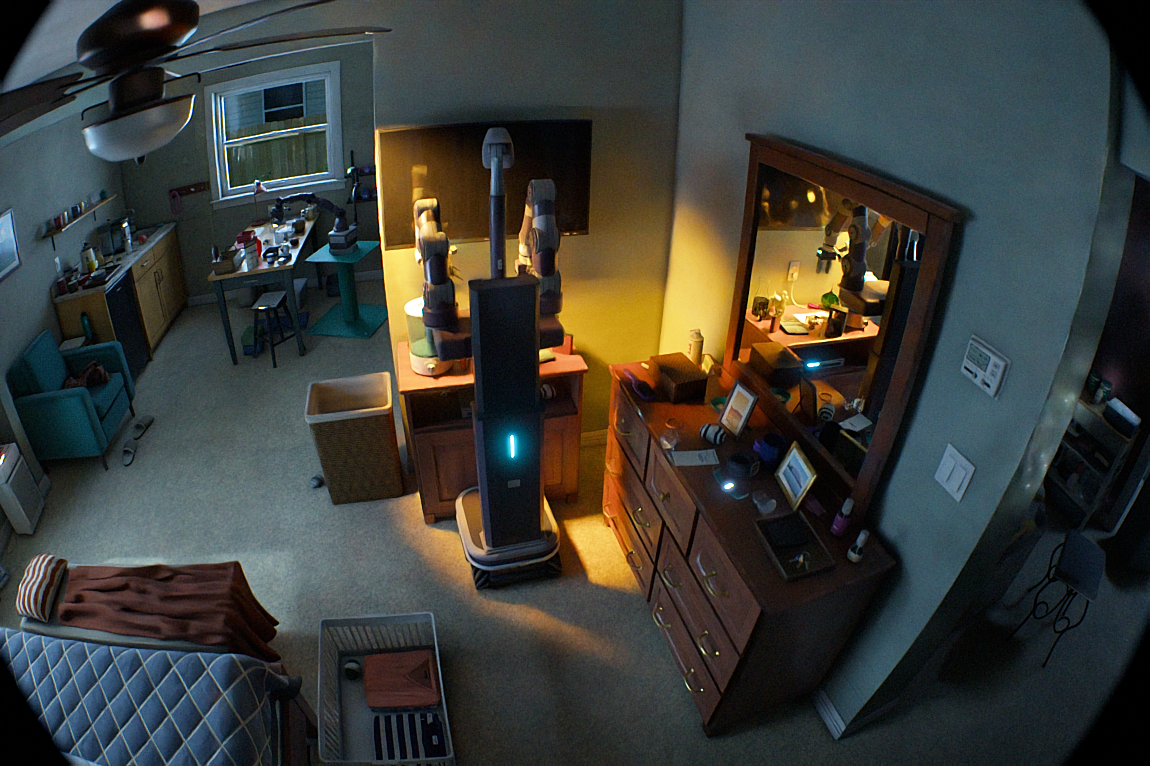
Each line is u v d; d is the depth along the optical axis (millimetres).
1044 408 969
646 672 2066
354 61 4462
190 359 4100
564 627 2266
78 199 3336
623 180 2659
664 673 2059
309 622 2166
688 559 1872
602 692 1986
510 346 1908
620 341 3084
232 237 4891
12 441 2231
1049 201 867
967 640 1988
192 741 1024
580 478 3110
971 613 2015
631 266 2890
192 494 2764
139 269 3806
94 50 628
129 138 764
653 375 2312
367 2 1949
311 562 2471
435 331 1998
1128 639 1605
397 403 3678
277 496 2841
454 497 2706
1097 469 2325
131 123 747
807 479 1649
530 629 2251
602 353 3090
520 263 2267
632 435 2254
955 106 1074
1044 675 1667
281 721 1420
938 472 1319
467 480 2668
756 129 1981
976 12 890
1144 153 599
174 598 1621
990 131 987
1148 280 1998
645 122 2541
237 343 4352
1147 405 2084
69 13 826
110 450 2992
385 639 2146
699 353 2423
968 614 1998
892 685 1579
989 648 1913
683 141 2564
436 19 2073
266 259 3908
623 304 2982
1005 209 1004
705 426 1979
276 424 3409
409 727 1763
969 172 1091
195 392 3679
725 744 1751
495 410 2008
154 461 2964
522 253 2242
